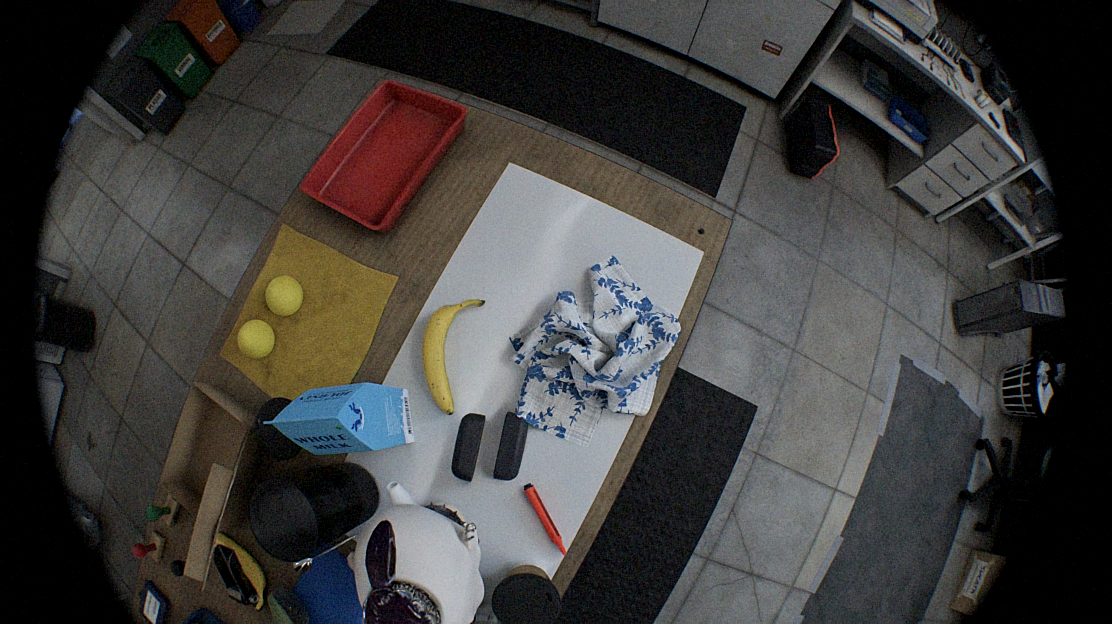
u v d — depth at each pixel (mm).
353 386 444
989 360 1559
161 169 1710
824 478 1438
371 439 438
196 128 1768
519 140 712
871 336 1573
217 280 1570
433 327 605
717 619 1313
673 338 618
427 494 580
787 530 1393
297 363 617
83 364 1447
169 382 1459
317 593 531
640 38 1880
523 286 652
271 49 1892
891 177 1720
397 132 710
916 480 1425
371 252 661
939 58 1075
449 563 386
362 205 677
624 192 692
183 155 1727
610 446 602
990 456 1347
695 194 1691
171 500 534
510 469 564
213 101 1811
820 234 1672
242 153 1719
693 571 1361
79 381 1424
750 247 1645
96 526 1137
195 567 360
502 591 461
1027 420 1441
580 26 1907
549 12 1930
